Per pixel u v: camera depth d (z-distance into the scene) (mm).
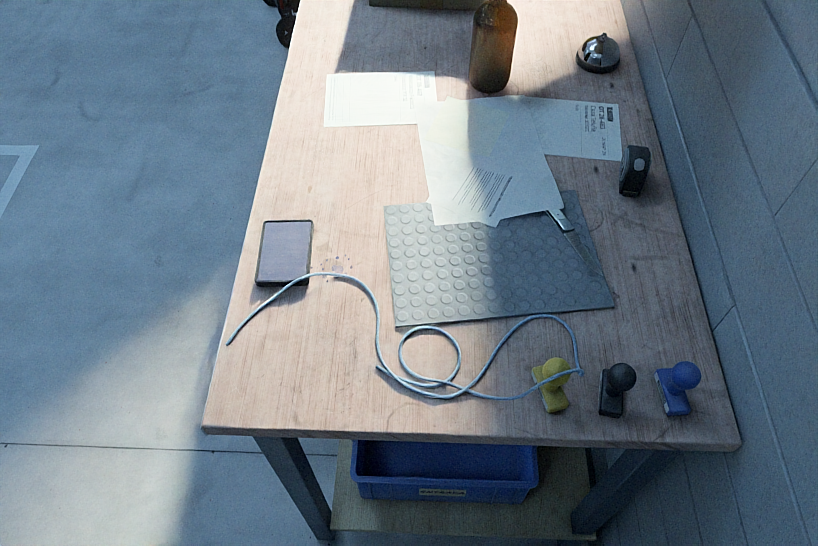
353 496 1401
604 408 788
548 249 951
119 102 2450
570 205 1001
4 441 1670
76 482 1605
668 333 871
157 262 2003
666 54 1080
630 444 793
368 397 822
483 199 1009
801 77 687
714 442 782
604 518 1226
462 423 800
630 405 811
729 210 842
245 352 862
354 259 951
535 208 983
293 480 1087
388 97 1161
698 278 932
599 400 803
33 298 1930
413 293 909
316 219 997
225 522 1544
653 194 1018
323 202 1017
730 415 802
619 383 753
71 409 1719
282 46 2642
